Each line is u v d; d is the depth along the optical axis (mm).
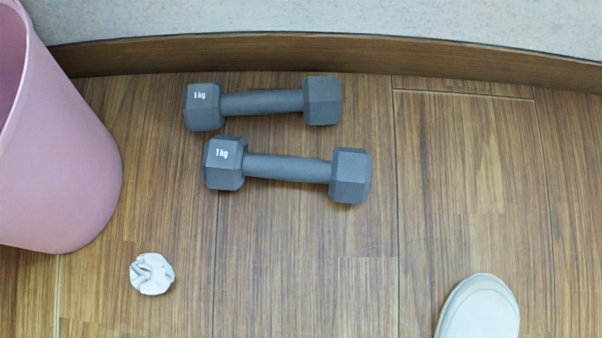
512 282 467
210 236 481
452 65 505
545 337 447
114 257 472
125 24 441
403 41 464
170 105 525
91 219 437
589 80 501
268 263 473
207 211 489
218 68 527
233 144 456
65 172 352
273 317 457
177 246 477
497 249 478
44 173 319
